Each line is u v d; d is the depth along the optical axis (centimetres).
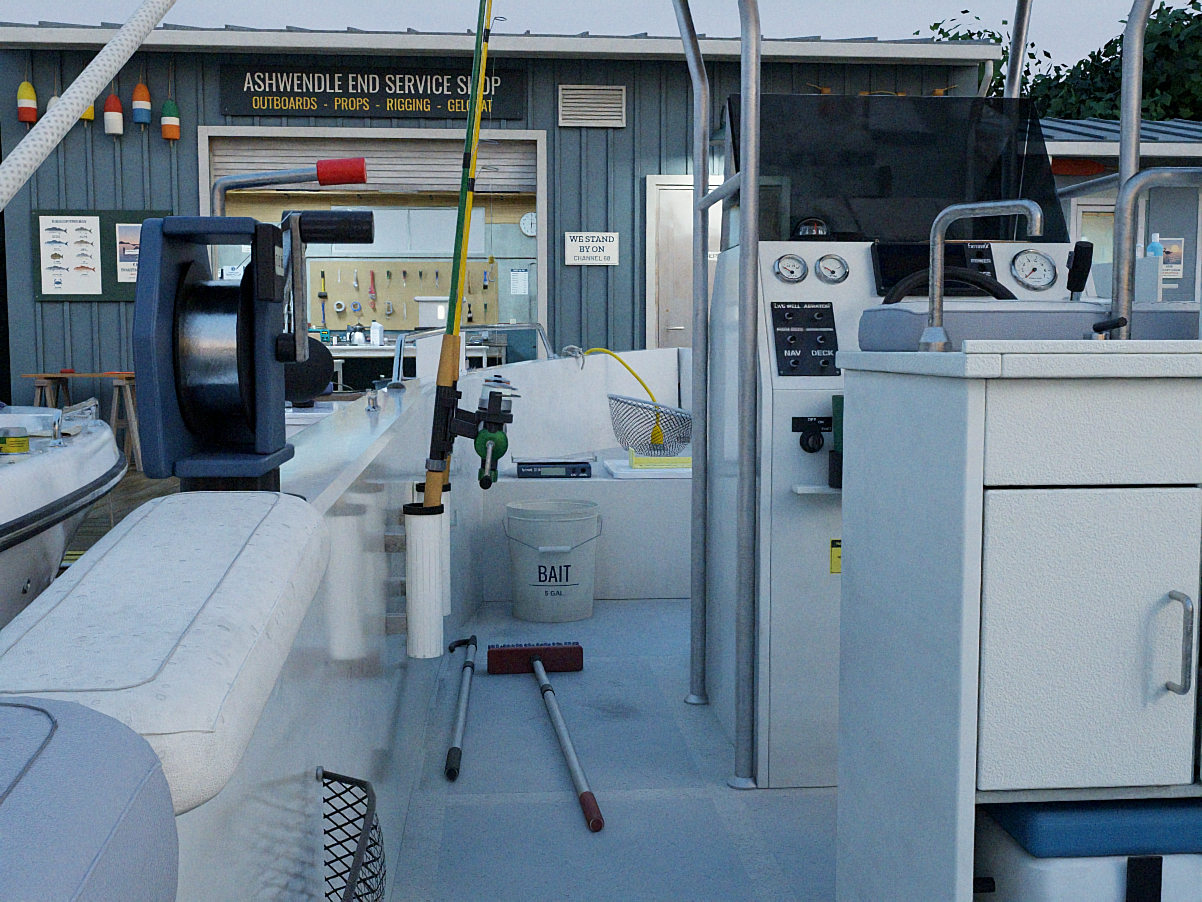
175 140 923.7
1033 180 976.6
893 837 159.2
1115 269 160.3
